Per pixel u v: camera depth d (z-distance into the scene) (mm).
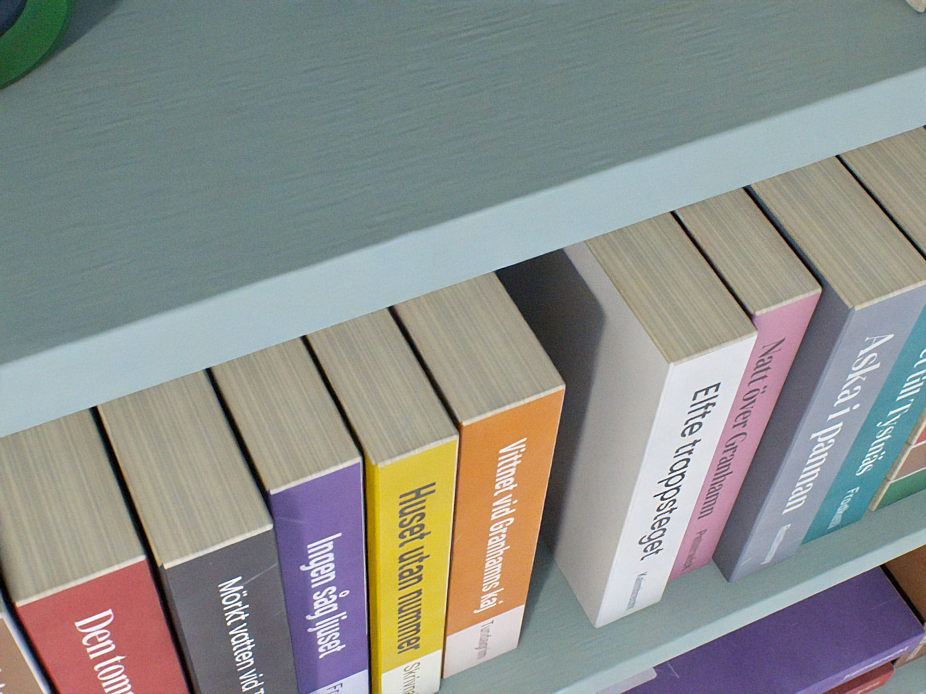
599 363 426
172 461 350
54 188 256
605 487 458
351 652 449
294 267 247
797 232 407
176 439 354
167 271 245
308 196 258
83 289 242
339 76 278
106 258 246
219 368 369
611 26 291
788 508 497
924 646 814
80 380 243
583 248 407
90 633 353
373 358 374
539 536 544
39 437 355
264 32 285
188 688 407
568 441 477
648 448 415
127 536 339
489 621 481
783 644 749
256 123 269
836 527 548
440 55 283
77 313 239
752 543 509
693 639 529
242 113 270
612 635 520
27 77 273
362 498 372
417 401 366
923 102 298
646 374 396
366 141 267
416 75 279
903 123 301
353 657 453
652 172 272
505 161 266
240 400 363
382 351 375
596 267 403
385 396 366
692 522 496
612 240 405
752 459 480
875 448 497
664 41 289
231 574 350
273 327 256
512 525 427
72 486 346
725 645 747
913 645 768
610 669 512
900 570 773
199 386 364
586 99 277
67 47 279
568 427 472
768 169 290
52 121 266
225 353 256
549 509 522
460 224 257
